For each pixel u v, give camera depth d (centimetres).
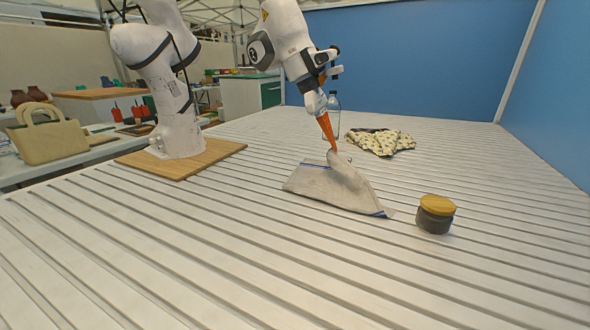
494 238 41.5
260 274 34.9
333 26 134.2
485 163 71.6
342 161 58.1
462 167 69.1
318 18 136.2
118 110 190.9
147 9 60.5
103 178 64.4
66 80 324.9
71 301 31.2
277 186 59.5
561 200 52.5
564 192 55.9
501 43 105.0
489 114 117.0
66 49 319.8
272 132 104.9
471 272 34.9
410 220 46.4
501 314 29.2
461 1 105.7
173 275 36.3
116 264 36.9
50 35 303.0
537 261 36.7
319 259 37.5
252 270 35.6
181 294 32.0
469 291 32.1
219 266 36.3
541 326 27.8
